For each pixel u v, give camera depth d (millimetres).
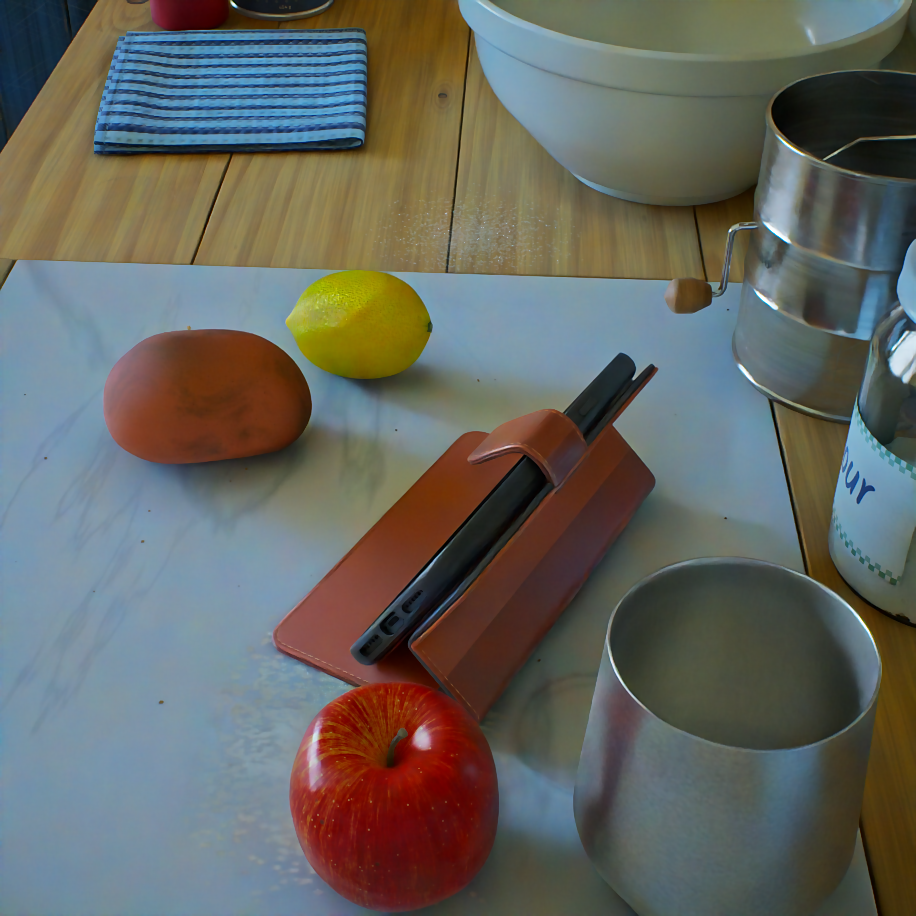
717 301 758
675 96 736
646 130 754
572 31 918
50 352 715
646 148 764
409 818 431
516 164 877
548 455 527
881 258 621
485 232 812
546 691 542
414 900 448
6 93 1646
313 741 448
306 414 641
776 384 684
